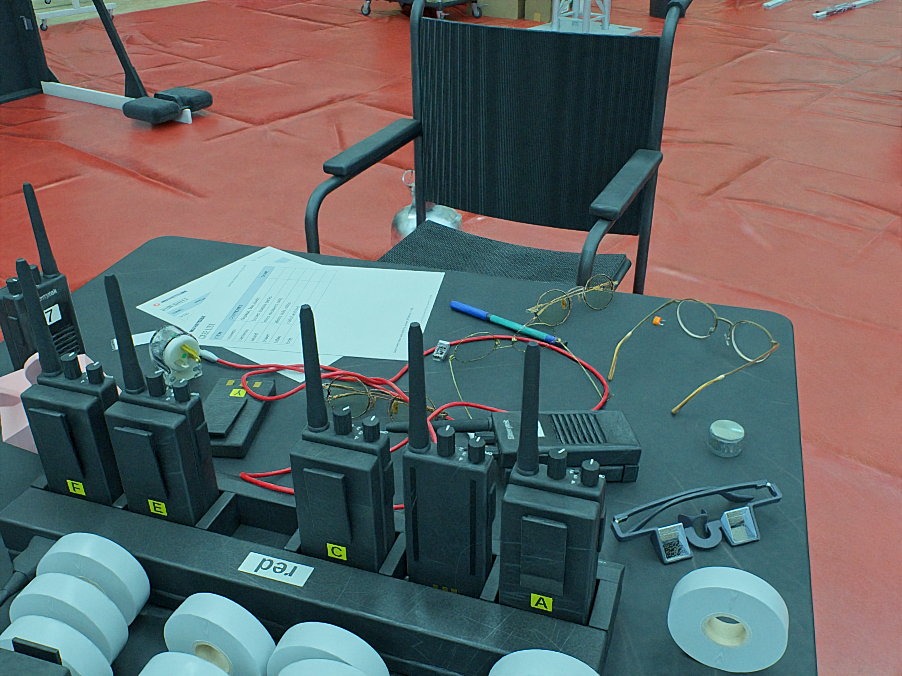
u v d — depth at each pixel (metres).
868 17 6.145
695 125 4.015
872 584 1.604
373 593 0.591
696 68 4.933
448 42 1.595
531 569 0.554
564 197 1.633
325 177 3.462
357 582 0.599
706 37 5.630
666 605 0.647
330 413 0.860
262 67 5.025
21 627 0.540
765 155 3.650
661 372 0.920
